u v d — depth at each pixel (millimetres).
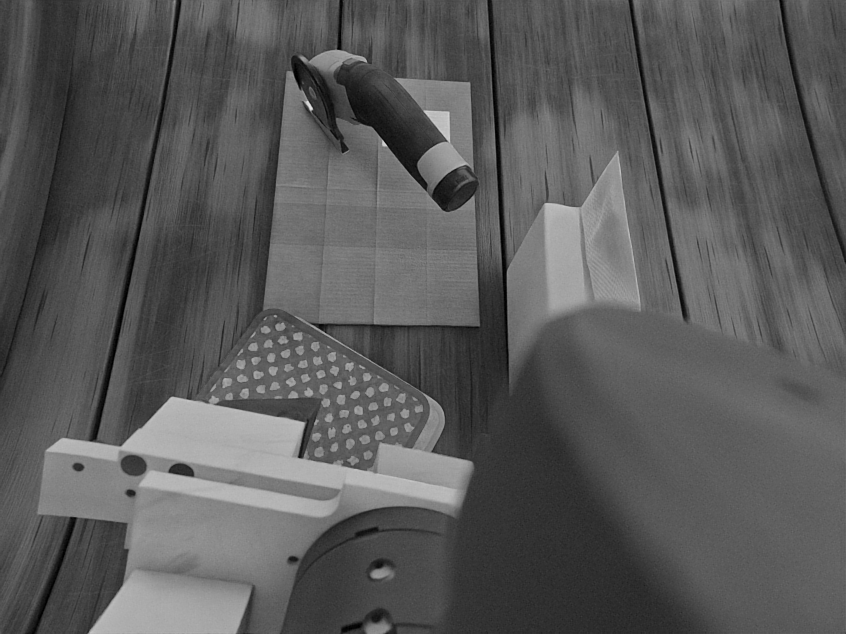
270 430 160
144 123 552
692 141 604
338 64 468
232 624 126
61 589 409
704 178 588
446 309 506
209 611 127
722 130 613
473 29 634
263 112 568
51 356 464
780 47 660
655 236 557
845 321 541
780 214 579
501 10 648
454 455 463
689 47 652
